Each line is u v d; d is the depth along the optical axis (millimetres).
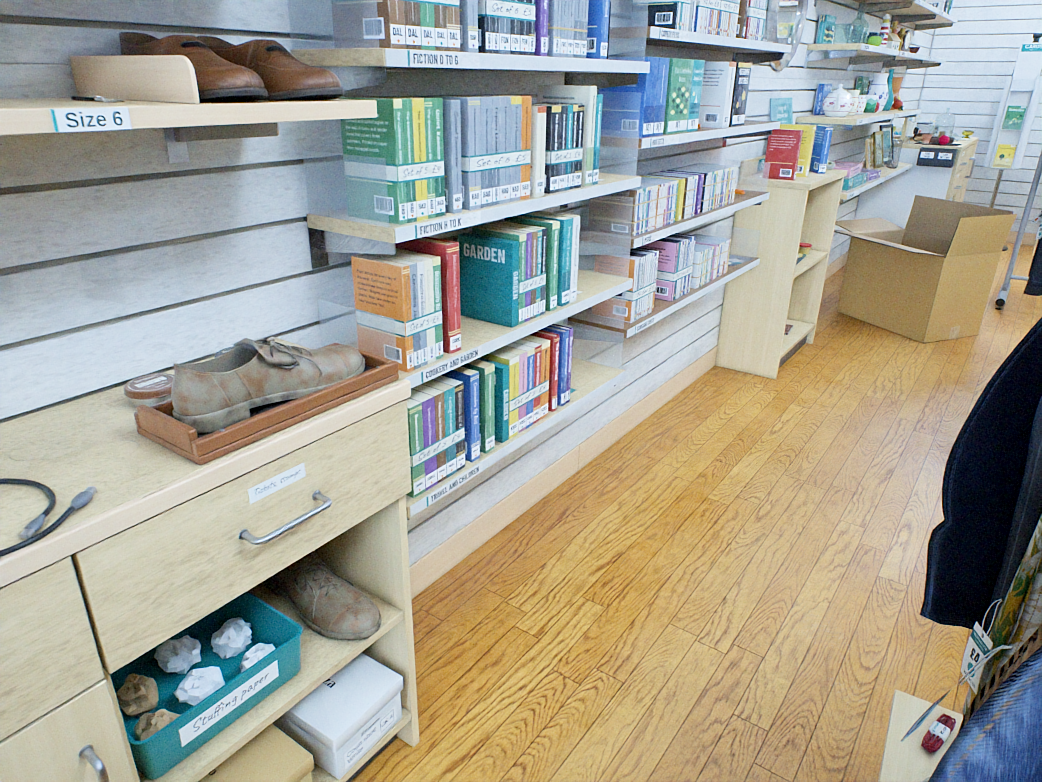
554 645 1714
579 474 2453
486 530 2074
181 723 994
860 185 3728
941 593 756
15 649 739
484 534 2070
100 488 831
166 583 866
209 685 1092
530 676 1624
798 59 3331
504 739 1469
